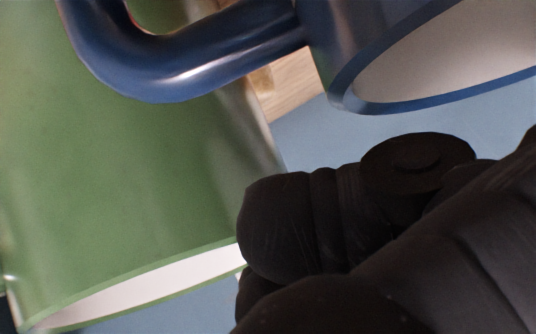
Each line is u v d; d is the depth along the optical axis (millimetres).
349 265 123
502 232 81
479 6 214
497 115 542
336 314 77
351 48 160
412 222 119
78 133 285
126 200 281
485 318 78
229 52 184
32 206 288
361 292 79
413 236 84
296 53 519
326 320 76
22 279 293
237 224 125
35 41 290
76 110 286
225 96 301
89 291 281
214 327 678
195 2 308
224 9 187
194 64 185
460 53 211
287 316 78
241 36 184
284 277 123
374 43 156
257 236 122
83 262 281
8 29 293
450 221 83
